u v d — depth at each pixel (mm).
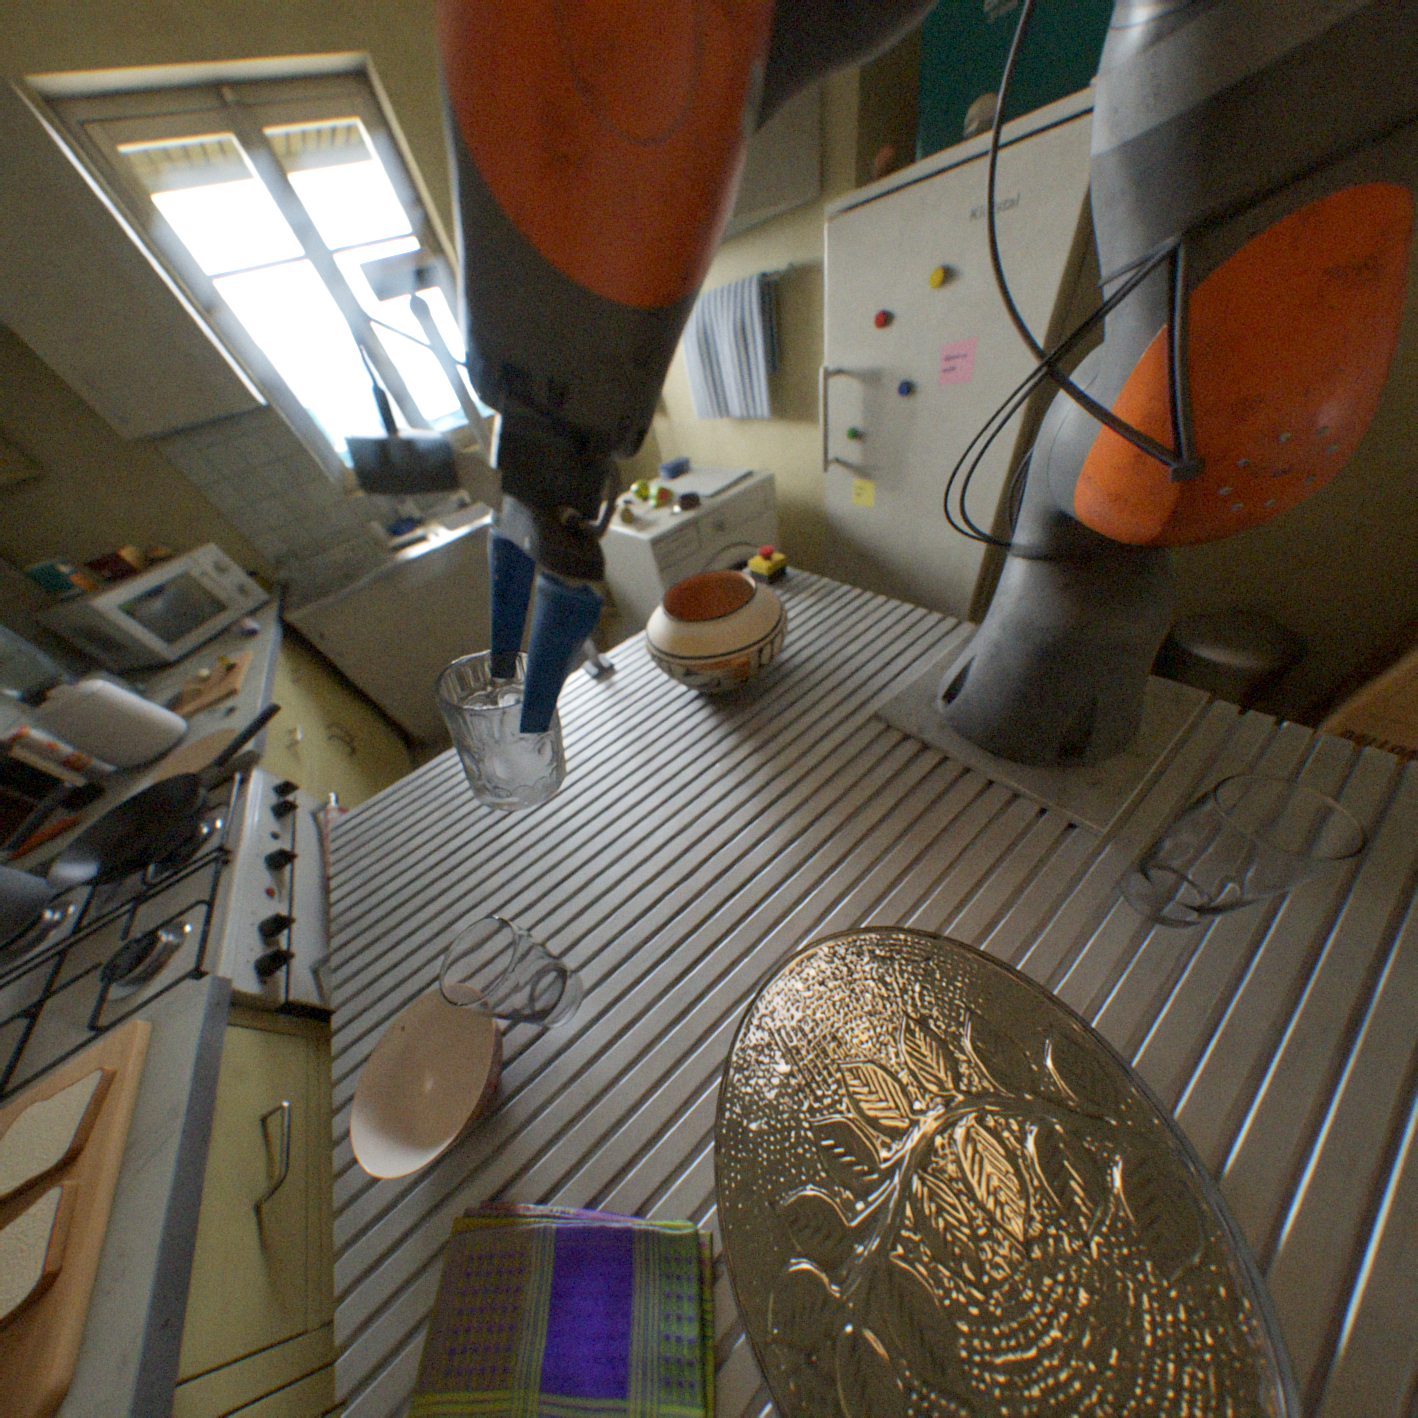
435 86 1621
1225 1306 279
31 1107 464
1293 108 224
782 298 1310
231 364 1447
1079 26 681
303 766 1180
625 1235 351
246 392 1493
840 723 714
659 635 747
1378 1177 306
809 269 1207
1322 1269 281
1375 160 226
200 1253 421
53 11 1182
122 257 1244
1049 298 782
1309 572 1100
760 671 750
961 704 606
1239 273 255
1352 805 456
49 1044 591
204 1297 405
